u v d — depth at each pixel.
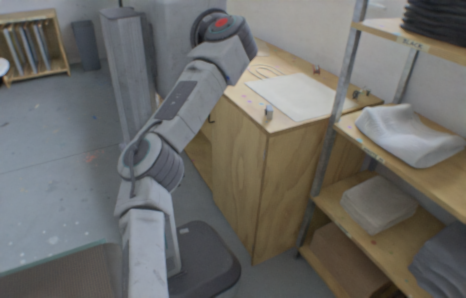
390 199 1.214
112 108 3.078
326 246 1.413
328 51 1.595
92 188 2.076
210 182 2.035
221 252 1.378
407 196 1.231
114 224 1.816
